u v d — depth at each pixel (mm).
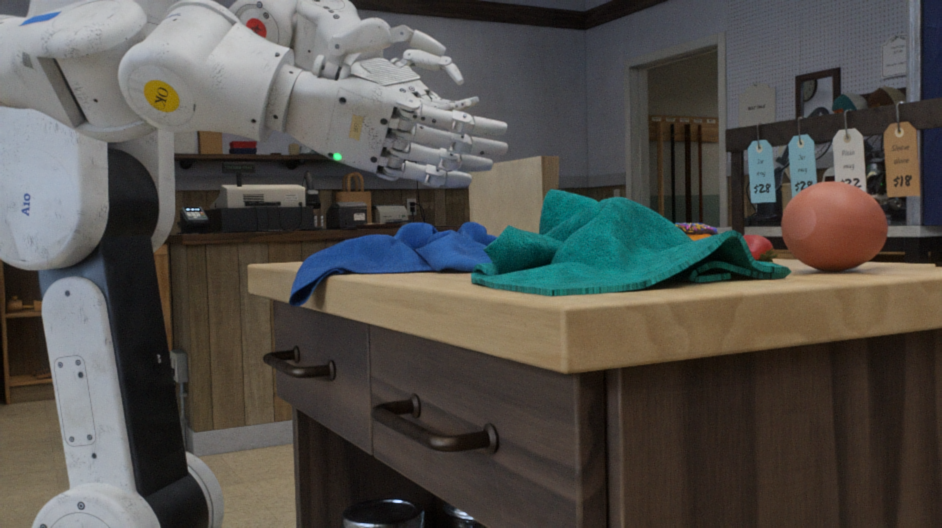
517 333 439
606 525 444
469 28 6424
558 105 6799
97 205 1035
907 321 511
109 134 723
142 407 1091
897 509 531
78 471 1072
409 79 1082
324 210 5964
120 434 1058
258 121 690
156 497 1087
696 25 5778
